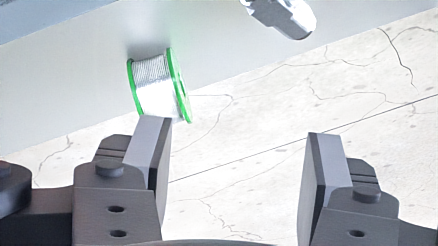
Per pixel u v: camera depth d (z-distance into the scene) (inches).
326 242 5.73
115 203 5.95
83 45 32.33
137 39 32.67
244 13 32.64
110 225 5.64
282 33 32.34
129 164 7.33
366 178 8.08
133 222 5.71
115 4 30.73
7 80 33.20
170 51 32.62
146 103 32.40
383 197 7.11
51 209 6.82
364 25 34.85
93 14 30.95
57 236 6.84
